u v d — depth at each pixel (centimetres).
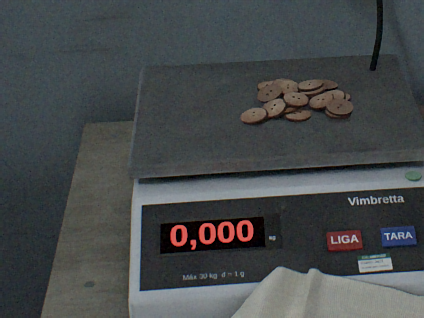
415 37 142.0
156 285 97.5
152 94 118.4
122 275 107.5
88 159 129.3
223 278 98.2
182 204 103.4
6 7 134.7
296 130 110.2
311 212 103.3
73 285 106.1
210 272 98.5
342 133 109.5
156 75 123.0
